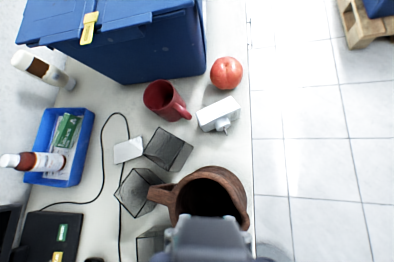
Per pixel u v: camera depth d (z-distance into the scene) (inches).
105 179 18.83
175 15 9.61
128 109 20.43
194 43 13.56
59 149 21.38
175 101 15.40
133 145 18.55
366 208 39.82
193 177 9.68
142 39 12.93
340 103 46.66
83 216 18.36
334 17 53.15
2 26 19.15
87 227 17.92
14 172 19.86
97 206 18.25
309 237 41.04
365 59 47.91
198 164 16.67
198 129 17.57
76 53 14.62
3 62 19.15
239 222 8.83
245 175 15.35
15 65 17.96
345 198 41.21
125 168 18.55
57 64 24.82
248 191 14.96
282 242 42.10
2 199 18.85
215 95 18.05
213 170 11.13
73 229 17.53
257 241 43.44
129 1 10.17
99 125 20.93
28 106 21.28
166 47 13.93
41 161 17.96
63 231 17.40
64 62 25.83
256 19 60.00
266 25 58.41
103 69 17.35
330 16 53.55
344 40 50.64
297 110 48.98
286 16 57.37
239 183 11.72
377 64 46.85
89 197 18.76
